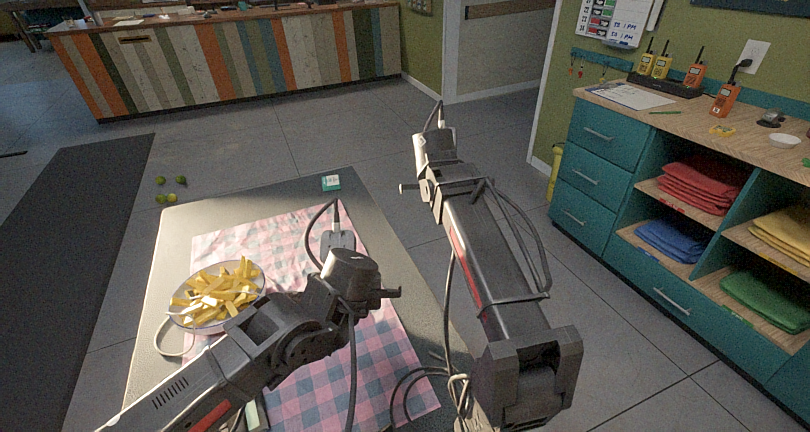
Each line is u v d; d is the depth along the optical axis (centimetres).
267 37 425.1
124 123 408.2
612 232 191.2
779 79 151.8
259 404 73.2
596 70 226.8
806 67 143.8
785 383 136.7
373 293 54.0
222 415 33.6
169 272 105.8
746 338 144.7
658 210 194.5
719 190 147.4
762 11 149.9
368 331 86.8
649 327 177.0
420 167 55.1
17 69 606.2
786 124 144.5
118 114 409.8
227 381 31.7
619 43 204.4
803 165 120.0
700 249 169.7
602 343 170.9
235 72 431.3
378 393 75.1
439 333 85.8
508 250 40.2
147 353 85.1
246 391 34.7
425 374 77.2
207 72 420.6
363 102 439.3
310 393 75.7
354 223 120.6
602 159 182.6
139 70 396.1
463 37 388.0
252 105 442.8
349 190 137.0
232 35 411.1
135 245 240.1
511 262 39.1
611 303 188.7
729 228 144.5
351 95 460.9
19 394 162.7
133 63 391.1
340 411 72.6
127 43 380.6
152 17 409.6
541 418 39.3
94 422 152.1
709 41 170.2
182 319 88.6
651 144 160.4
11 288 213.6
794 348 134.5
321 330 38.8
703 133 141.3
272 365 35.5
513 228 40.5
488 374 34.1
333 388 76.3
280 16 416.6
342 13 442.2
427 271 210.7
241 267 97.2
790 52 146.8
